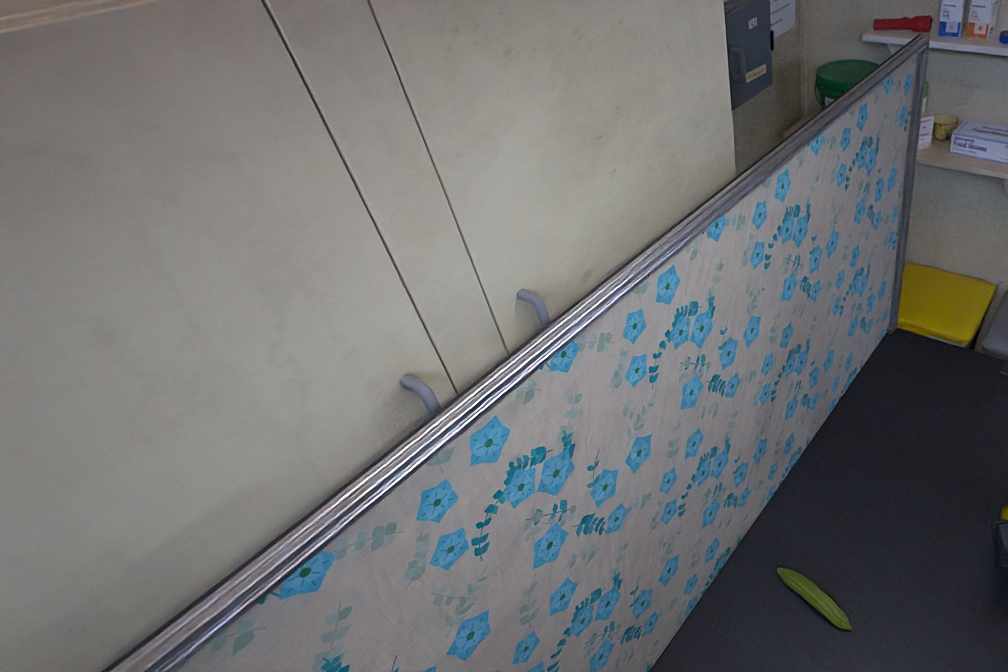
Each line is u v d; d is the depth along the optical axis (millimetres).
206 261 521
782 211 1139
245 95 511
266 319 571
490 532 758
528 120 749
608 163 885
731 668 1258
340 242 606
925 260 2451
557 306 884
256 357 574
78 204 451
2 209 423
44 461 477
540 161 782
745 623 1323
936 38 1852
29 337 450
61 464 485
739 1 1734
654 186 988
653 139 952
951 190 2232
